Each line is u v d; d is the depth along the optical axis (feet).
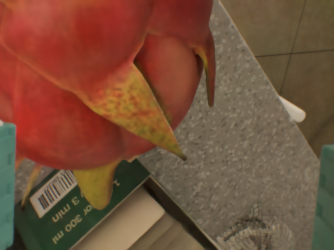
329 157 0.307
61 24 0.407
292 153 1.266
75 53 0.421
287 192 1.338
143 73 0.476
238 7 4.842
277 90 5.708
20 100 0.461
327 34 5.691
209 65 0.542
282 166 1.270
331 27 5.669
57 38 0.411
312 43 5.633
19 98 0.462
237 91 1.059
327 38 5.724
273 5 5.061
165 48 0.474
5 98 0.477
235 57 1.009
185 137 1.044
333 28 5.695
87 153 0.496
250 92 1.081
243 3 4.850
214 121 1.066
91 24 0.412
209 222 1.225
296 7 5.240
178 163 1.071
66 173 0.887
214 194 1.183
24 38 0.416
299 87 5.882
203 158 1.104
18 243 0.951
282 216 1.382
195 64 0.527
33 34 0.412
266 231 1.323
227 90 1.042
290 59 5.572
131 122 0.459
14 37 0.420
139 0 0.433
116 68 0.448
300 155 1.288
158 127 0.463
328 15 5.549
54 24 0.407
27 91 0.451
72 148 0.482
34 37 0.413
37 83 0.446
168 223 0.802
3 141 0.294
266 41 5.251
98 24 0.414
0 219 0.306
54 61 0.426
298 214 1.420
